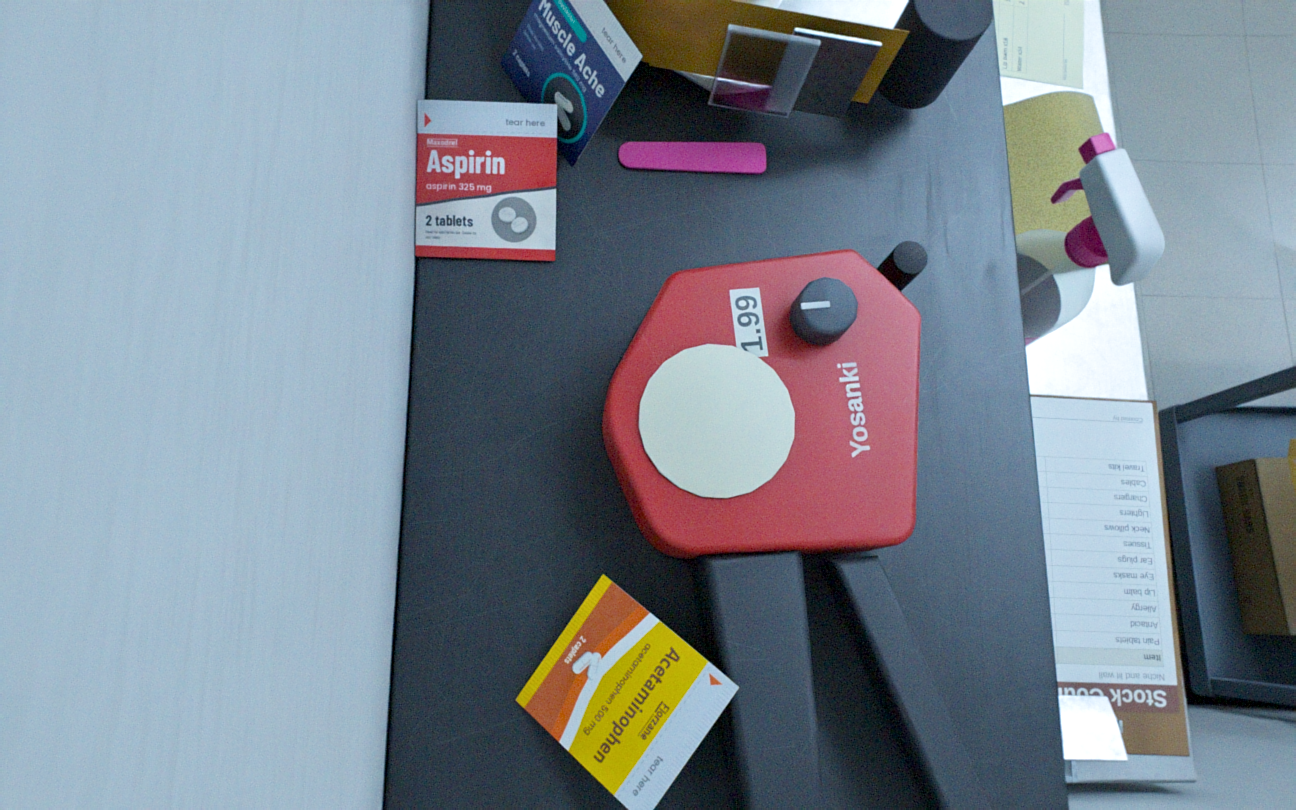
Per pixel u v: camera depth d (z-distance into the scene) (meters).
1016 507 0.364
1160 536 0.843
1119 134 1.978
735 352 0.329
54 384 0.114
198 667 0.161
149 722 0.142
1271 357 1.891
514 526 0.346
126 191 0.132
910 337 0.338
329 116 0.239
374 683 0.307
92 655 0.125
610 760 0.315
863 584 0.324
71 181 0.118
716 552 0.317
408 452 0.350
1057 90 0.943
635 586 0.345
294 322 0.212
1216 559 1.614
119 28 0.129
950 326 0.379
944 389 0.373
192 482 0.157
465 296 0.365
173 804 0.151
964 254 0.387
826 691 0.343
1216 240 1.941
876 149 0.394
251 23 0.181
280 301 0.202
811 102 0.374
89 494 0.123
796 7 0.392
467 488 0.348
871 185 0.390
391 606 0.334
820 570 0.352
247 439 0.183
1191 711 1.507
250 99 0.181
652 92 0.391
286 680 0.211
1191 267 1.922
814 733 0.310
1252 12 2.072
